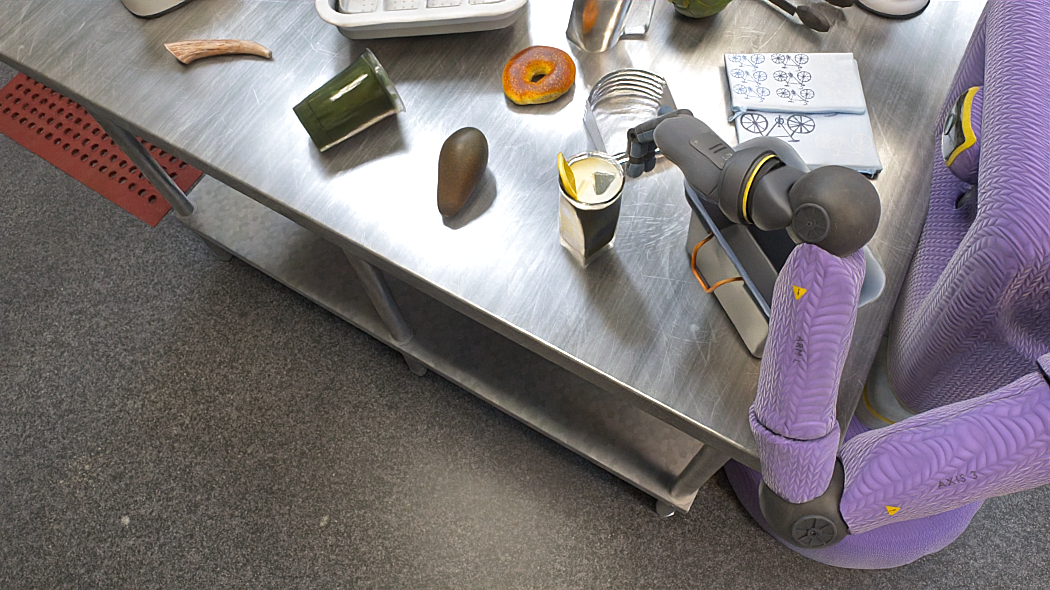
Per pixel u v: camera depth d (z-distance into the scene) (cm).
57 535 156.4
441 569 149.1
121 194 198.5
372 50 101.3
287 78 99.9
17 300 185.5
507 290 82.5
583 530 151.1
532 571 147.9
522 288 82.5
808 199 50.4
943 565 143.1
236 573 150.8
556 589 146.0
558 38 100.2
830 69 93.0
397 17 93.3
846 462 62.2
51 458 164.9
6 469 164.2
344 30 97.5
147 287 184.9
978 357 68.0
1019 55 62.2
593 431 136.7
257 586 149.4
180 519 156.8
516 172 90.0
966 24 97.6
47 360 176.8
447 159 84.3
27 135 211.3
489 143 92.3
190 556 152.9
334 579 149.3
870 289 65.6
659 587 145.0
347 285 154.4
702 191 57.5
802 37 97.9
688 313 79.9
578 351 78.6
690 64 96.7
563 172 70.8
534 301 81.7
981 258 59.4
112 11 109.1
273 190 91.0
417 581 148.3
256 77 100.4
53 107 217.1
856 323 78.1
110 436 166.6
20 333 180.9
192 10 107.9
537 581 146.9
